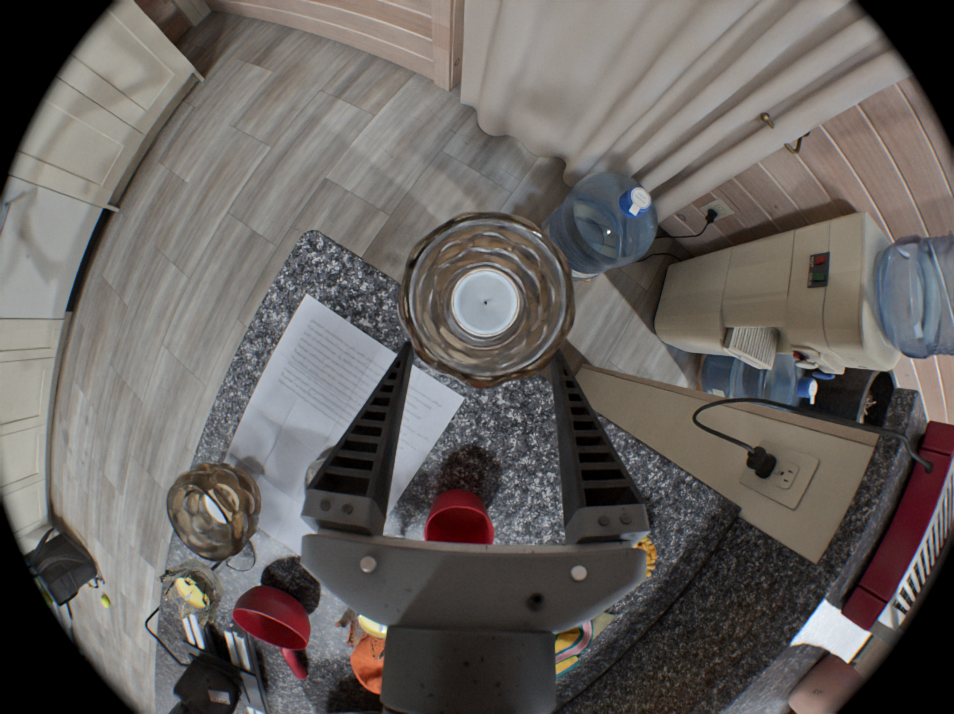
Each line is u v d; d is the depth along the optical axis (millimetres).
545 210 1256
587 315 1283
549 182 1254
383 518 142
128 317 1106
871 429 217
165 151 1088
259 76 1121
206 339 1156
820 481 289
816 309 553
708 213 989
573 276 1121
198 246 1137
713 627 294
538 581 107
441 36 891
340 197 1188
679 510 367
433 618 96
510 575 108
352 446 152
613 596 102
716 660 254
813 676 177
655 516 364
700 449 535
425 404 336
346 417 330
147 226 1100
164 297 1127
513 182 1242
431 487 340
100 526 1091
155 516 1140
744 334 883
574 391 178
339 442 147
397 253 1216
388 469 153
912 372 682
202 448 316
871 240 430
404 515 338
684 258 1313
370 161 1193
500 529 348
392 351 332
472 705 66
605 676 367
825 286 536
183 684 222
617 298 1291
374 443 149
